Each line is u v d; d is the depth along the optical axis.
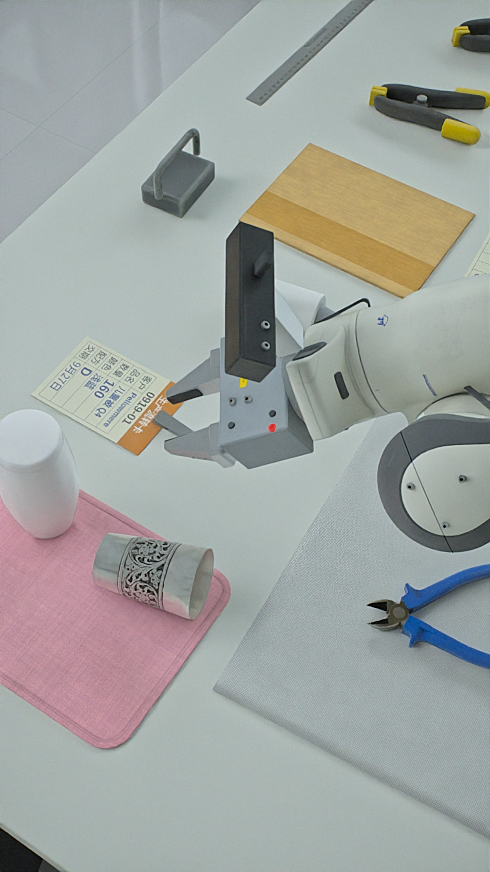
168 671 1.018
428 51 1.536
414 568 1.079
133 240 1.332
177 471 1.145
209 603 1.057
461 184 1.386
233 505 1.122
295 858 0.927
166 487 1.134
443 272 1.302
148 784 0.962
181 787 0.961
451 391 0.844
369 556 1.087
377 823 0.943
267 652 1.030
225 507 1.120
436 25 1.570
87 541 1.095
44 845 0.933
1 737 0.986
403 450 0.776
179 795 0.957
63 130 2.721
